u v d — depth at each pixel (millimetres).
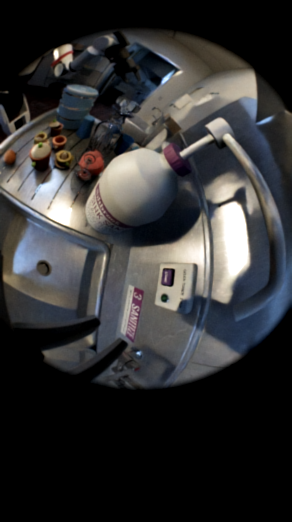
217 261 151
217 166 231
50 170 244
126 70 156
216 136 80
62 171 274
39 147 159
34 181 201
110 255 306
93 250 412
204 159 282
